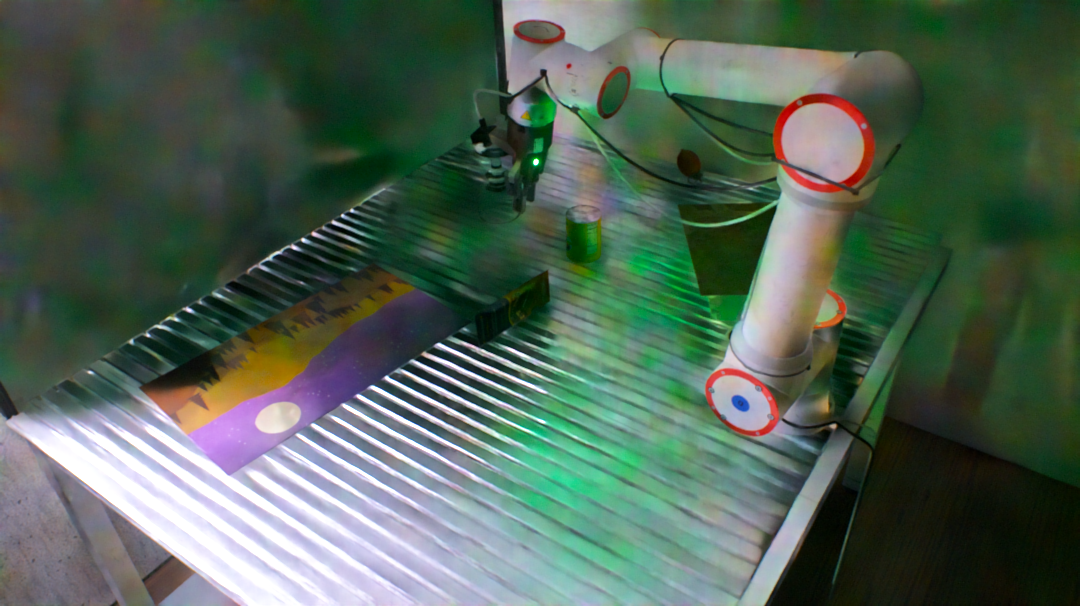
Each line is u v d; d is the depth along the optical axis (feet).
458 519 4.041
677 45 3.908
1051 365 7.050
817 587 6.744
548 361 4.973
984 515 7.269
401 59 6.483
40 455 4.835
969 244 6.924
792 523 3.969
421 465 4.332
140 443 4.548
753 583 3.711
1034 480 7.566
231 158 5.467
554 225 6.240
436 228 6.260
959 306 7.254
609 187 6.689
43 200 4.540
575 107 4.030
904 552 6.987
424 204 6.562
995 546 7.006
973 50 6.164
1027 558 6.901
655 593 3.675
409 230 6.252
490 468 4.334
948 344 7.501
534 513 4.104
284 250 6.078
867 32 6.529
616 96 3.943
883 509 7.356
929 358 7.684
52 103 4.417
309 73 5.778
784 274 3.456
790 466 4.245
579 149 7.289
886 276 5.568
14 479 5.771
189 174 5.244
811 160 3.071
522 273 5.750
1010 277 6.868
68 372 4.989
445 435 4.503
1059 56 5.869
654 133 8.158
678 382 4.818
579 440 4.451
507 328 5.181
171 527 4.058
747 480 4.180
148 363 5.080
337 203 6.405
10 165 4.341
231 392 4.831
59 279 4.758
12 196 4.399
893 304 5.317
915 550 7.000
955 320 7.343
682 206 6.388
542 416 4.597
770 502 4.063
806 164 3.093
